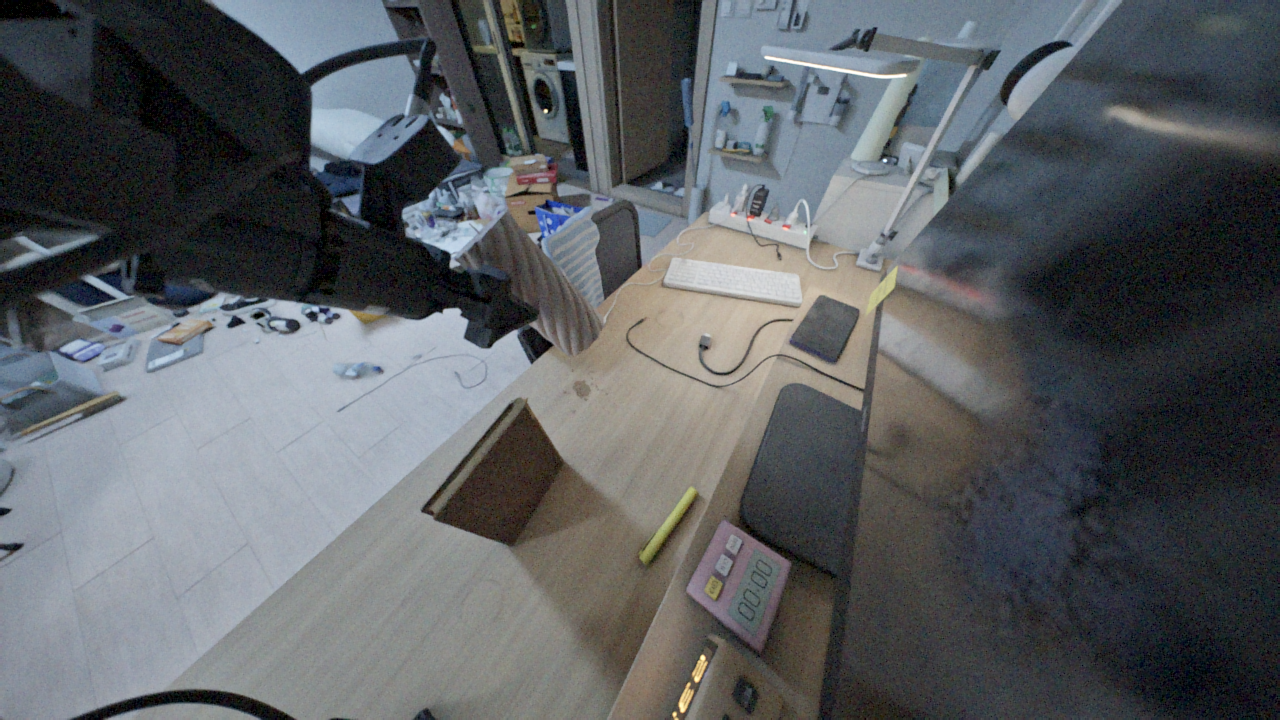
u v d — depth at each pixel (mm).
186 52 111
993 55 489
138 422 1325
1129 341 110
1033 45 759
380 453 1225
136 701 158
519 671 317
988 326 178
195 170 116
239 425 1312
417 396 1404
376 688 310
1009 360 153
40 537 1037
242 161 118
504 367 1514
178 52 109
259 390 1432
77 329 1716
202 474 1174
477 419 511
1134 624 79
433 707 301
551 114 3742
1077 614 89
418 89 179
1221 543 73
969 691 103
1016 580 106
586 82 2280
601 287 750
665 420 508
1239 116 112
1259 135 104
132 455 1226
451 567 376
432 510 257
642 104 2584
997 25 1221
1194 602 72
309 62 2335
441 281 235
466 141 3080
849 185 795
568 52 3433
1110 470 97
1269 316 83
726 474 346
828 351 456
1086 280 136
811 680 240
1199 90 130
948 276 247
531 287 279
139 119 105
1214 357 88
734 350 610
